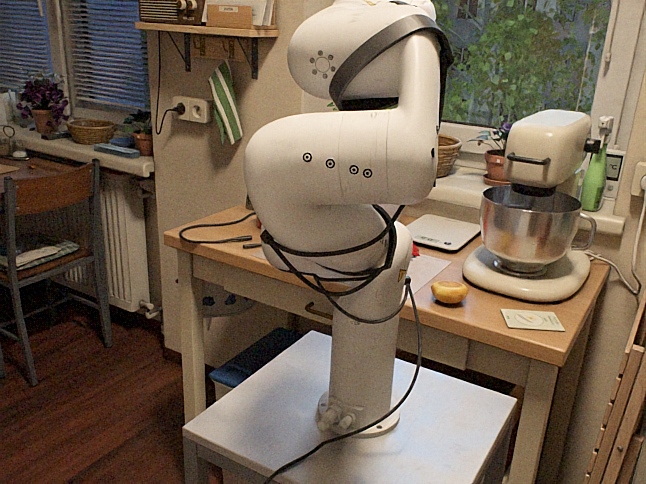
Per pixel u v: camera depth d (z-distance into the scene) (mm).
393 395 985
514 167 1209
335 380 889
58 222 2718
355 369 860
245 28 1720
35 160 2535
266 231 585
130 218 2485
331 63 568
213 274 1547
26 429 2092
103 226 2553
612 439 1195
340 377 878
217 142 2062
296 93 1840
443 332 1215
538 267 1288
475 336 1155
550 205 1352
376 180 521
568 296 1254
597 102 1603
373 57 546
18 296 2219
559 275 1293
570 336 1120
